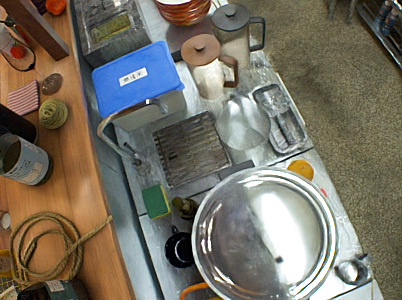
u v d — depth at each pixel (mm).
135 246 856
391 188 1580
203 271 615
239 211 630
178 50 1131
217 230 629
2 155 706
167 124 1038
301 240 590
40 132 823
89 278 670
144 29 988
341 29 1948
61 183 759
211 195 662
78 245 683
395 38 1697
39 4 943
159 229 932
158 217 939
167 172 981
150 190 942
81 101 829
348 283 754
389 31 1671
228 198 648
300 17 2033
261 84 1025
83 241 700
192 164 958
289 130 915
